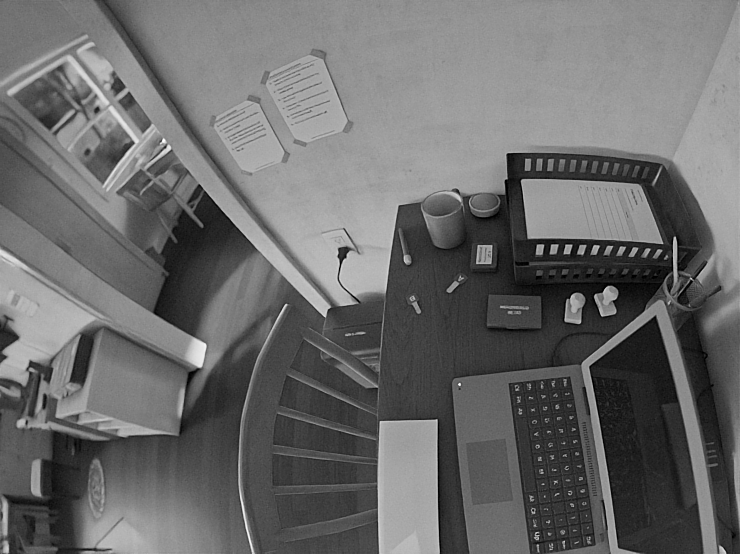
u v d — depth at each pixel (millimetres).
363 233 755
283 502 1185
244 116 331
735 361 502
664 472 355
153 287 1383
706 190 486
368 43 286
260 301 1434
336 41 262
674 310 548
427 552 475
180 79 164
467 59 355
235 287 1465
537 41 325
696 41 272
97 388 676
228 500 1173
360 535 1164
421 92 409
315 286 931
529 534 478
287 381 1320
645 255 540
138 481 1156
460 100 438
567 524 482
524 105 458
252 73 251
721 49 269
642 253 507
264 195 544
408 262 601
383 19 247
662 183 562
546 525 481
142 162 930
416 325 577
